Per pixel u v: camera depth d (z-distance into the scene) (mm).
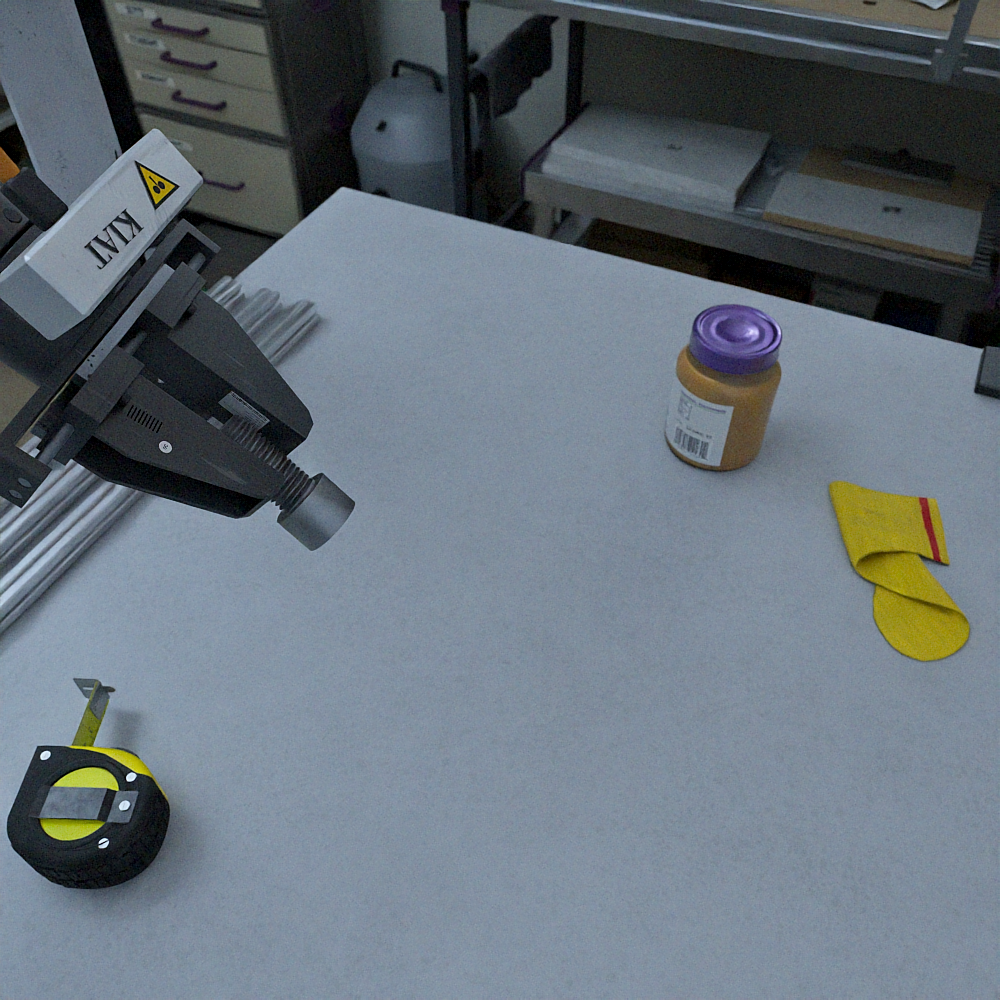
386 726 583
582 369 821
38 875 521
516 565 670
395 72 2177
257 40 2043
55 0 547
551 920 502
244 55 2088
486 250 953
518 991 478
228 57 2113
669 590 653
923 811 542
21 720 588
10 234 325
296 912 506
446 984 481
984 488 718
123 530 696
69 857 485
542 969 485
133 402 349
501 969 485
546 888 514
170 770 564
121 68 2507
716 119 2185
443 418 778
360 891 513
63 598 653
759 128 2153
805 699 593
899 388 799
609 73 2228
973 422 769
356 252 953
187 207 2540
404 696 597
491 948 493
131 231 315
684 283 909
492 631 631
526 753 569
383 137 2137
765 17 1345
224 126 2268
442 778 559
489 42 2316
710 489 720
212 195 2453
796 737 575
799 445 752
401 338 854
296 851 529
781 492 717
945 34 1268
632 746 572
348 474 734
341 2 2206
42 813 497
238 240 2542
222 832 537
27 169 299
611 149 1765
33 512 682
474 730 580
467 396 797
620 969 485
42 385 327
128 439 342
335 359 834
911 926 498
